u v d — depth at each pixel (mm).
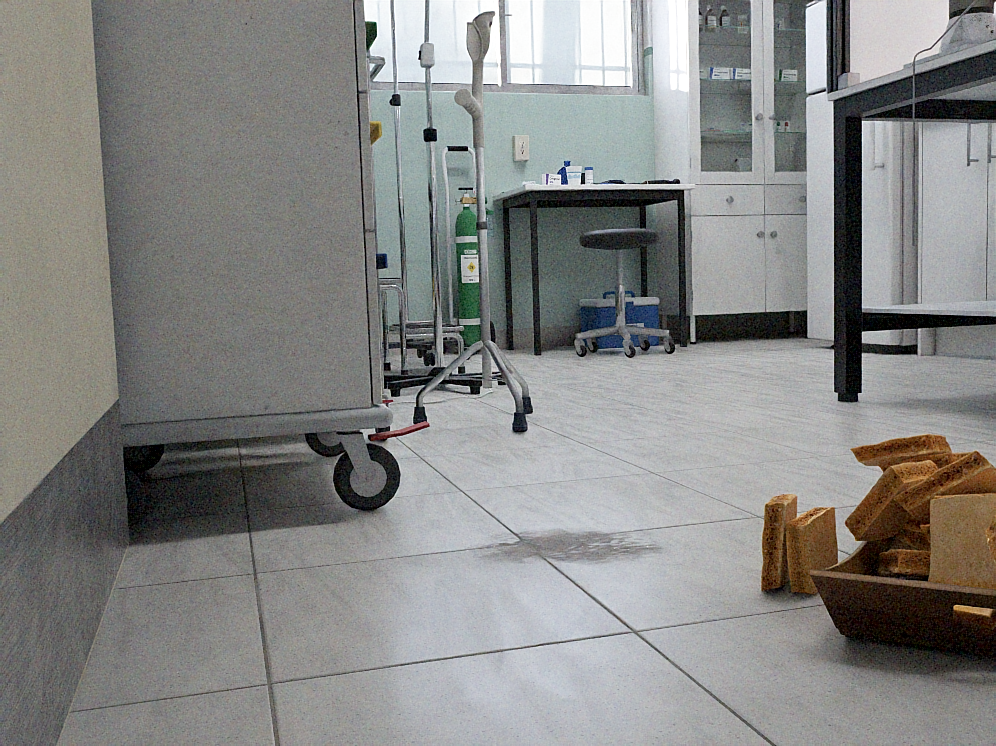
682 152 4632
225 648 898
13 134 668
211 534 1324
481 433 2133
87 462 917
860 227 2404
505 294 4769
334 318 1357
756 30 4608
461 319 4492
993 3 2053
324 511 1438
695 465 1688
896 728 695
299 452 1967
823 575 839
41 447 701
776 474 1589
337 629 938
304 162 1328
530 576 1086
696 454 1792
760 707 737
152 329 1291
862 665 808
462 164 4657
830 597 845
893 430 1982
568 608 975
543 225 4794
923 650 835
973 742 670
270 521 1387
